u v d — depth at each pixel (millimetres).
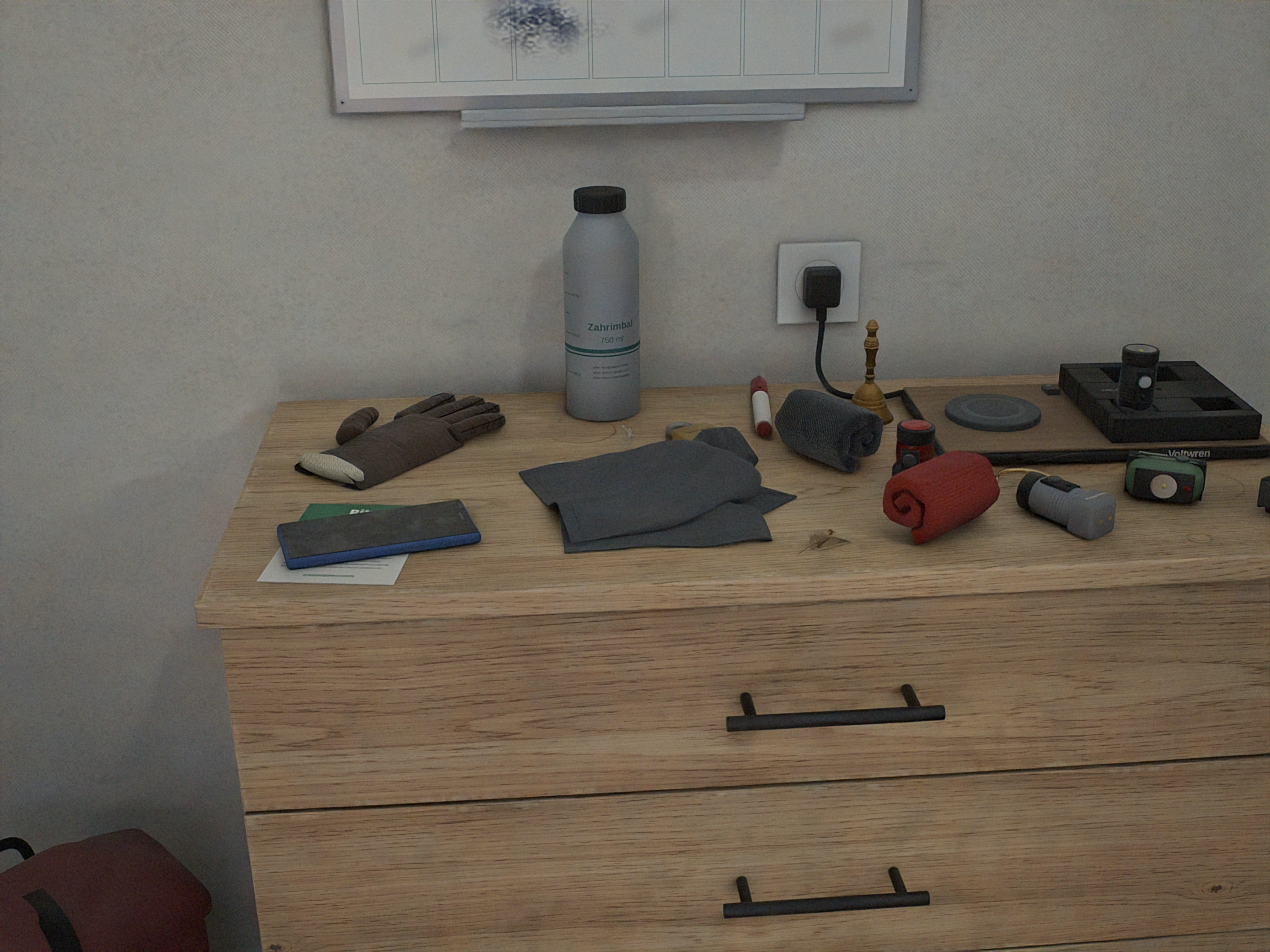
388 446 1343
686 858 1234
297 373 1526
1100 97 1485
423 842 1208
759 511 1223
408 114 1438
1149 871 1279
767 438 1402
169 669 1640
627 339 1422
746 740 1196
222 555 1177
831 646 1169
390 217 1474
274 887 1213
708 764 1201
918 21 1431
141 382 1516
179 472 1556
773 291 1534
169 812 1709
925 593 1145
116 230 1457
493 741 1177
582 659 1156
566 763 1190
